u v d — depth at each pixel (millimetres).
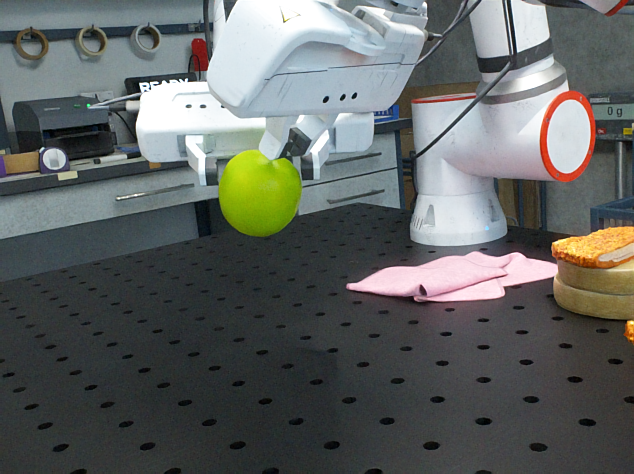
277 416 595
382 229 1230
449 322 765
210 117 611
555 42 2726
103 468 546
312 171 584
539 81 919
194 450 556
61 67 2608
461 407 579
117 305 953
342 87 534
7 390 714
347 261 1049
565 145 950
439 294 852
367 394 618
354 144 627
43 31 2518
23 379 737
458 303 821
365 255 1071
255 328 809
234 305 899
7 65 2512
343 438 549
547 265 926
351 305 852
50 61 2586
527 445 515
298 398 624
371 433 552
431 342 716
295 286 952
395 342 725
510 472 485
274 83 468
